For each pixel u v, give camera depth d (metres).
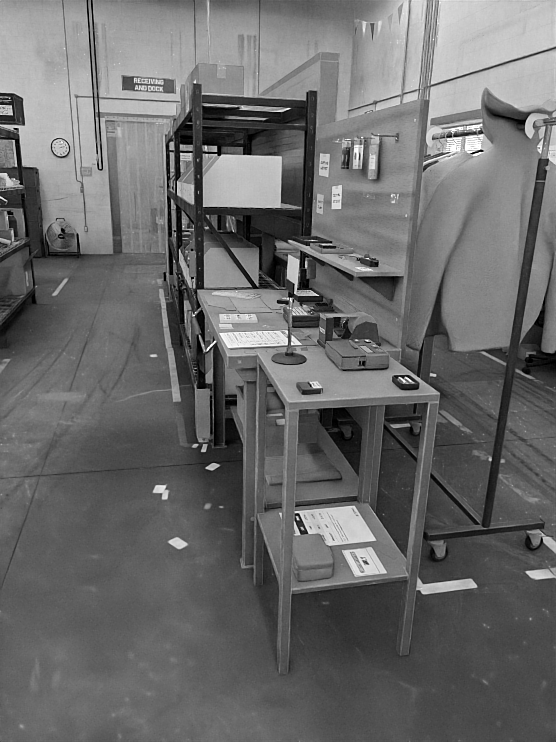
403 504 2.703
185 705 1.649
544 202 2.101
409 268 1.974
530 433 3.510
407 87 8.399
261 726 1.592
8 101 4.910
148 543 2.366
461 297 2.123
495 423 3.642
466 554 2.352
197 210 2.946
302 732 1.578
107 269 9.024
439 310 2.396
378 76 9.404
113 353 4.840
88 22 9.482
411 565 1.735
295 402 1.488
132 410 3.688
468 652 1.862
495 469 2.212
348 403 1.521
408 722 1.616
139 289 7.538
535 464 3.124
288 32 10.205
